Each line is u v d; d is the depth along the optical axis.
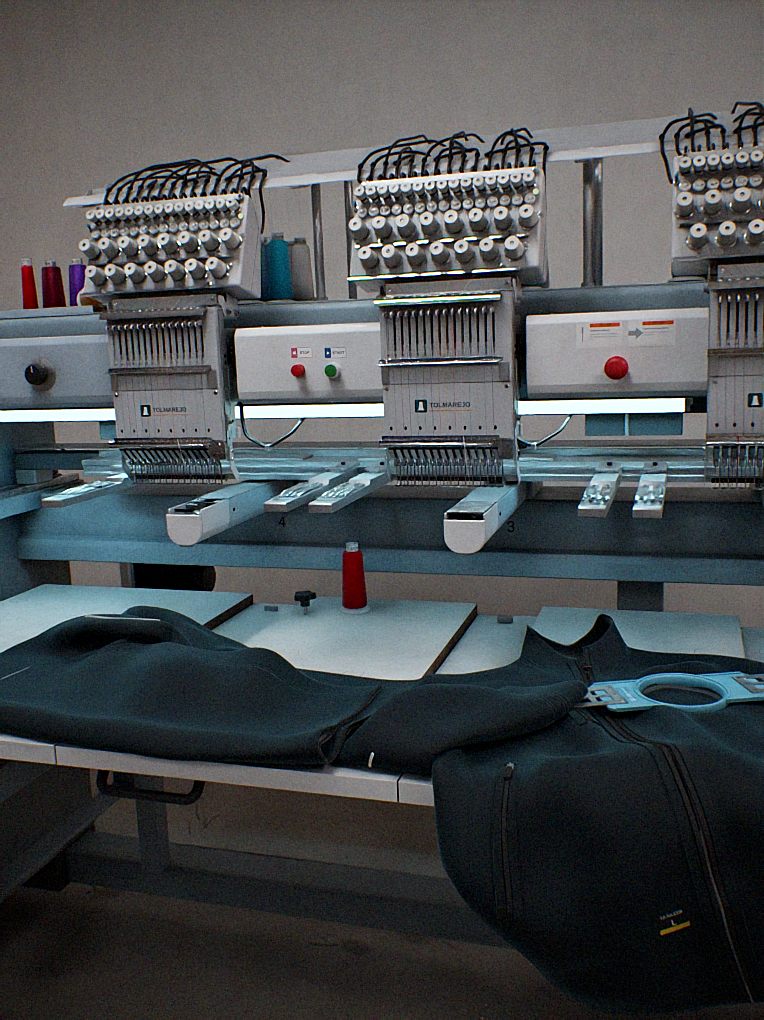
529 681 1.364
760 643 1.561
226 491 1.685
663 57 2.517
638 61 2.536
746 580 1.643
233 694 1.288
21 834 2.112
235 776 1.154
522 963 2.048
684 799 0.984
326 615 1.749
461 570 1.791
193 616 1.778
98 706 1.308
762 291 1.242
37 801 2.163
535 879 1.010
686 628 1.591
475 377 1.372
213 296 1.479
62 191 3.105
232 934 2.189
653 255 2.612
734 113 1.622
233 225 1.483
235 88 2.873
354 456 1.794
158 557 1.980
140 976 2.057
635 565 1.694
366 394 1.457
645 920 0.984
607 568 1.709
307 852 2.524
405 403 1.410
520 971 2.023
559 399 1.530
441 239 1.385
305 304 1.627
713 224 1.273
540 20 2.589
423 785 1.082
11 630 1.736
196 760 1.145
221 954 2.120
